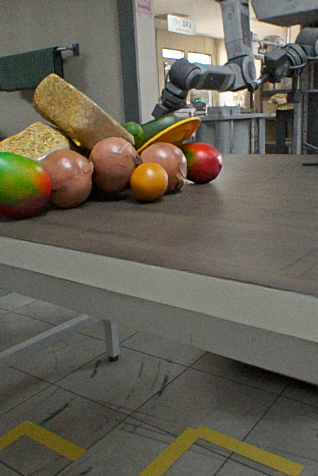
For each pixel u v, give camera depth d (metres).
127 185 0.632
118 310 0.405
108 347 1.720
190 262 0.355
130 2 2.926
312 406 1.407
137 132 0.701
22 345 1.411
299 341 0.304
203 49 12.590
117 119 3.359
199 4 8.827
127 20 2.968
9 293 2.479
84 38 3.371
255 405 1.426
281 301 0.295
